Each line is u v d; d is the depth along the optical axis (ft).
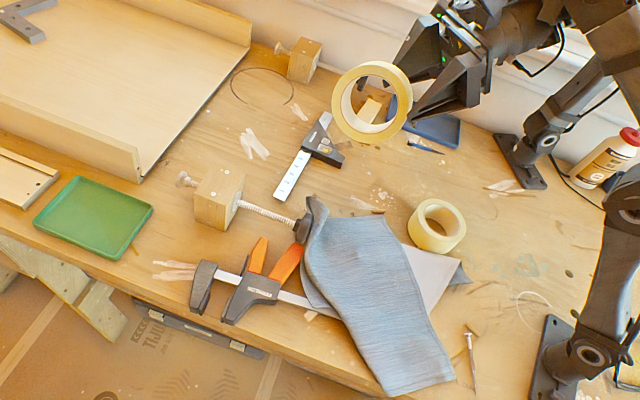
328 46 3.443
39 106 2.504
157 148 2.492
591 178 3.150
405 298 2.231
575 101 2.641
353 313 2.041
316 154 2.774
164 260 2.112
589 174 3.132
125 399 4.047
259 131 2.859
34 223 2.028
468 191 2.932
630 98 1.327
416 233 2.477
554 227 2.892
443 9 2.225
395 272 2.286
